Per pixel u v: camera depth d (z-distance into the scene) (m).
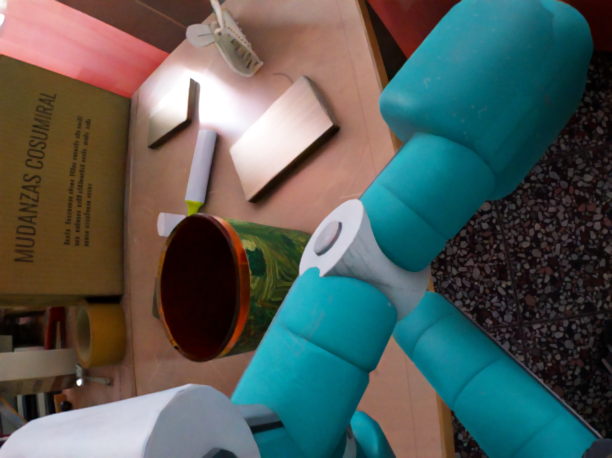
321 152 0.242
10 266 0.318
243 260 0.151
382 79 0.225
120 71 0.535
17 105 0.355
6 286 0.309
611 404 0.556
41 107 0.383
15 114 0.352
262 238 0.173
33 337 0.937
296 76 0.269
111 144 0.466
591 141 0.659
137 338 0.392
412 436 0.172
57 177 0.388
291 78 0.272
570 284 0.663
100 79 0.539
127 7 0.586
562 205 0.695
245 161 0.280
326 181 0.236
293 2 0.286
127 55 0.518
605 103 0.639
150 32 0.668
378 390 0.190
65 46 0.447
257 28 0.314
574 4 0.528
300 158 0.246
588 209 0.655
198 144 0.322
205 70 0.366
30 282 0.333
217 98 0.340
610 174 0.627
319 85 0.251
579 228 0.664
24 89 0.366
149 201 0.409
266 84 0.292
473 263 0.820
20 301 0.385
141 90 0.491
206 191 0.328
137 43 0.517
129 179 0.464
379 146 0.212
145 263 0.396
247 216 0.284
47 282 0.350
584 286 0.642
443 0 0.517
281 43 0.287
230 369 0.275
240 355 0.269
